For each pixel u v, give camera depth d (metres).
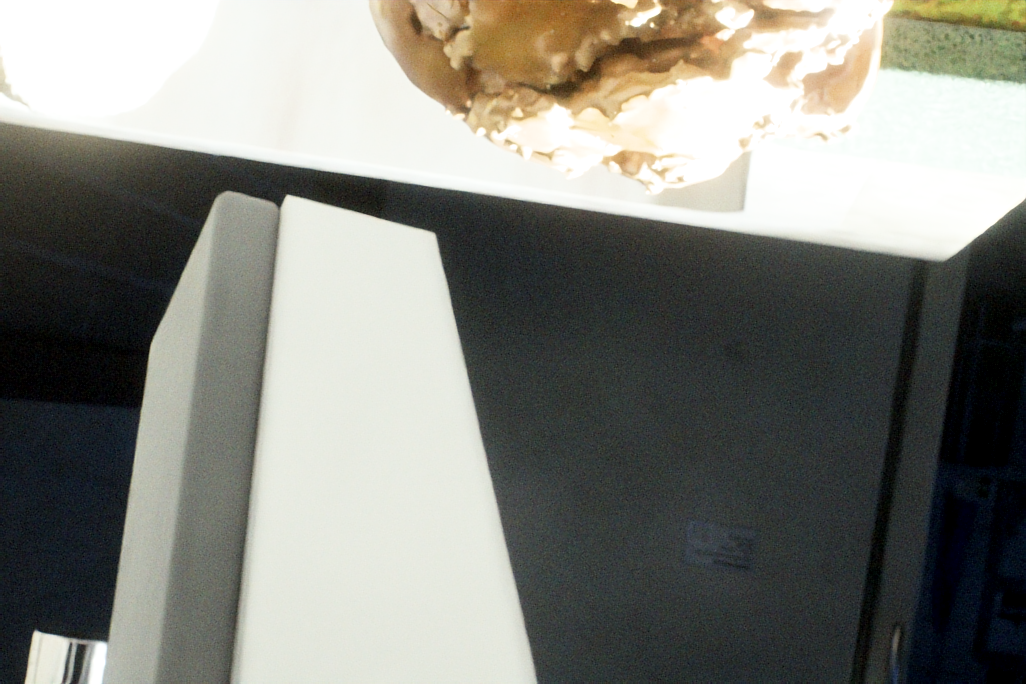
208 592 0.062
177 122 0.873
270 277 0.069
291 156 0.874
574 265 2.216
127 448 1.691
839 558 2.181
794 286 2.197
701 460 2.197
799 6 0.251
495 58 0.255
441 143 0.863
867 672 2.176
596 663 2.196
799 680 2.178
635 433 2.203
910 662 11.855
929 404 2.183
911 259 2.189
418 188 2.233
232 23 0.868
